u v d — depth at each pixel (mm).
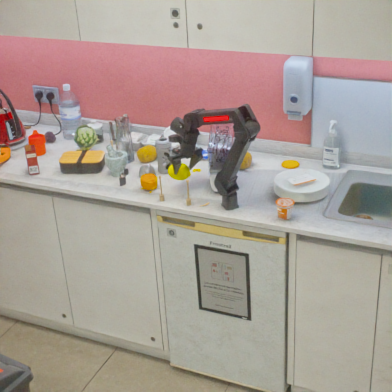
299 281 2565
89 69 3270
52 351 3249
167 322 2952
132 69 3166
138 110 3257
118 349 3235
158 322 2993
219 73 2983
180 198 2703
